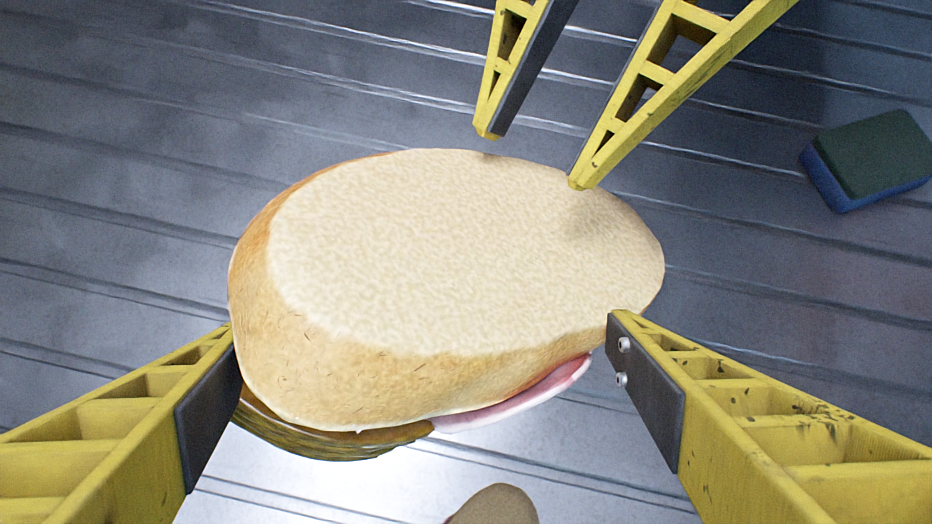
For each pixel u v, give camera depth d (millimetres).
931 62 629
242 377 138
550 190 183
